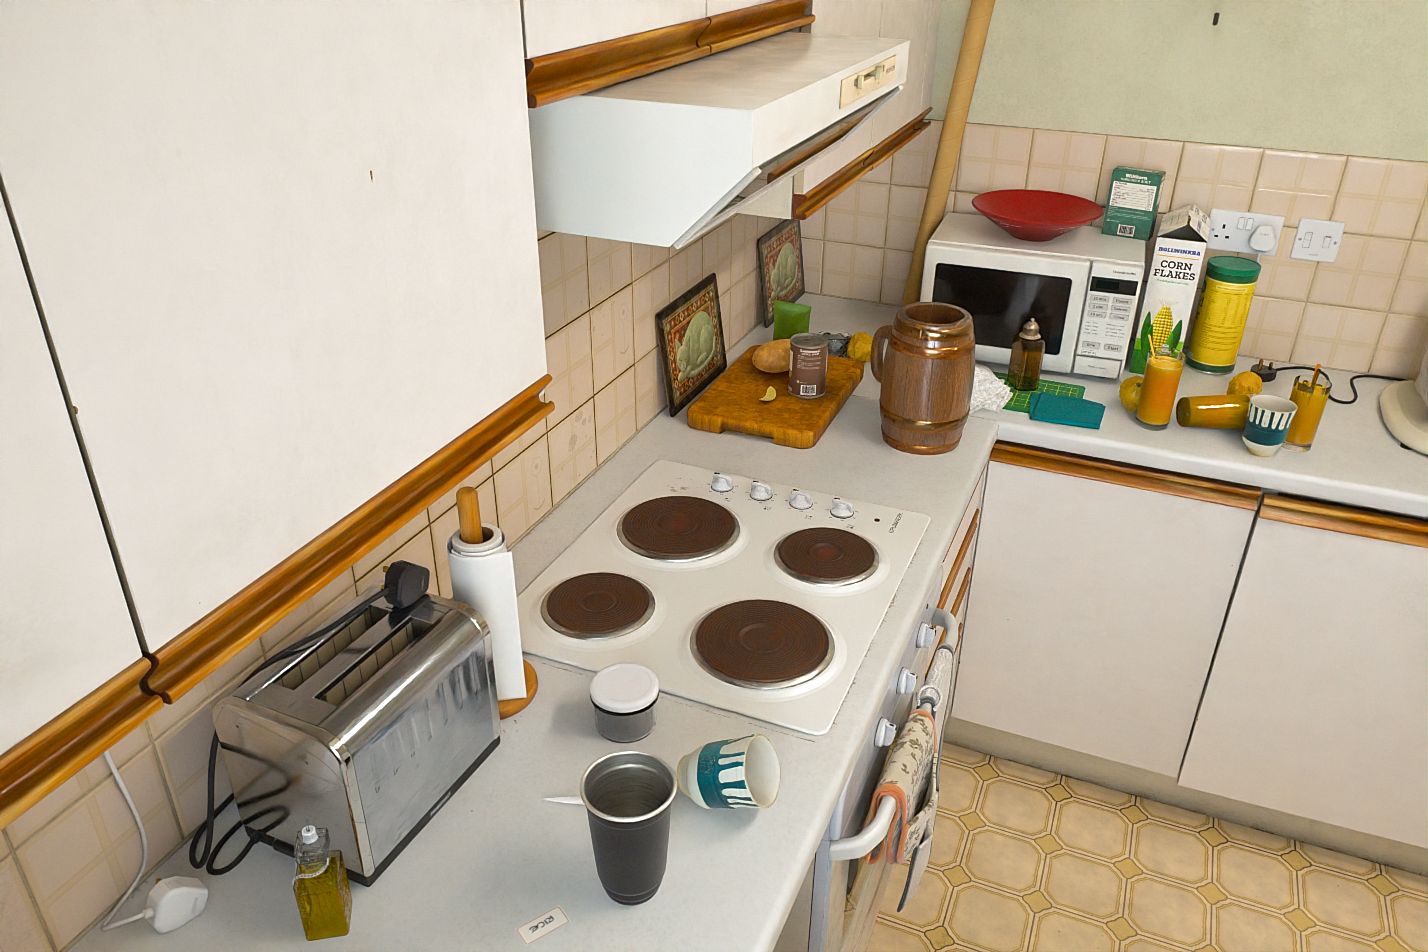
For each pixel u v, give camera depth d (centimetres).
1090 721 237.4
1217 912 221.2
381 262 82.7
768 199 177.2
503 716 134.9
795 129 112.3
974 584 233.3
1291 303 235.9
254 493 75.1
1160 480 207.9
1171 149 231.7
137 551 66.9
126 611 67.0
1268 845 236.9
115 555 66.0
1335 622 205.0
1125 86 230.3
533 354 106.2
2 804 62.3
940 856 233.1
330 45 73.5
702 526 172.5
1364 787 218.3
